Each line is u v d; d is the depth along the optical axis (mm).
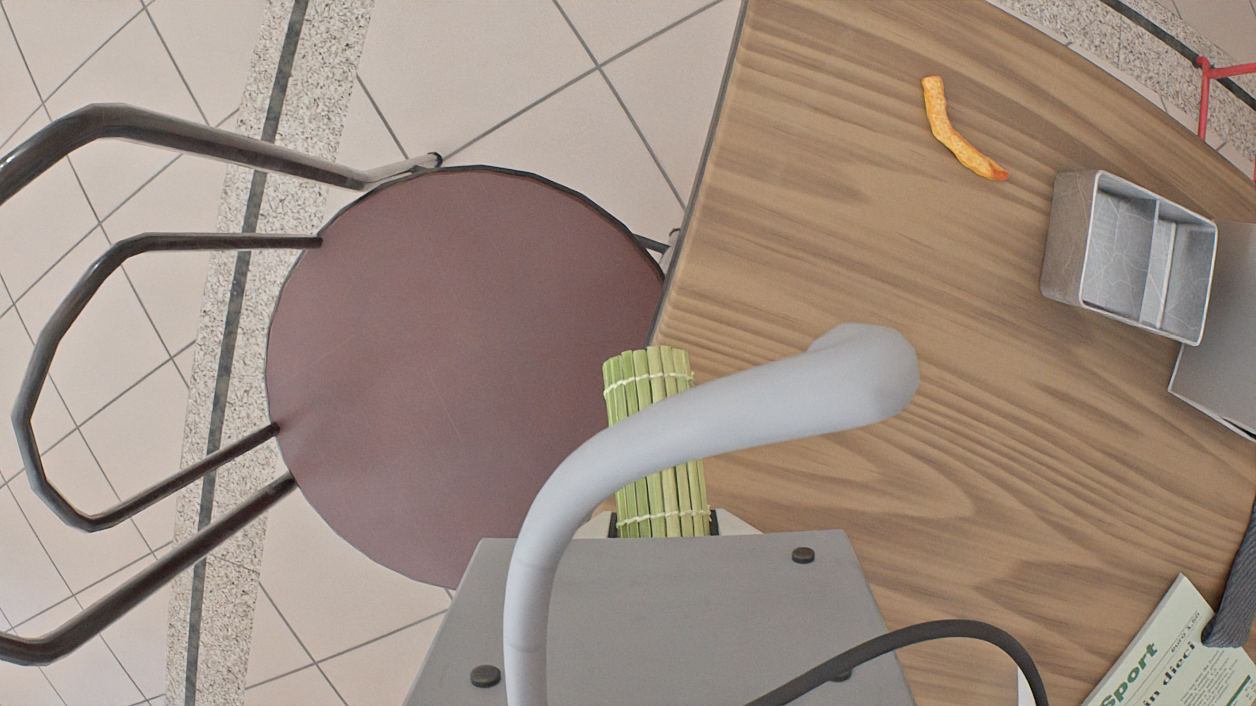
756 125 338
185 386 1417
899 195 329
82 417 1483
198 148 444
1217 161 273
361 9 1082
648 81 1027
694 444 58
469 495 701
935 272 332
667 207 1057
